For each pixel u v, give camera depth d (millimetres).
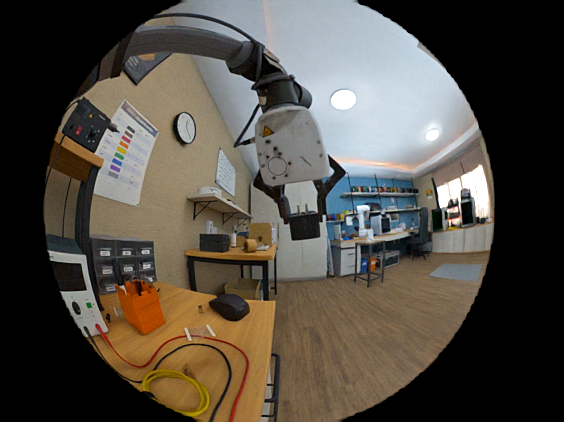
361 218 2043
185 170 860
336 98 1217
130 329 88
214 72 789
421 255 1834
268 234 1250
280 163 184
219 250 839
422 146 1570
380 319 771
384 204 3111
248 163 2724
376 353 370
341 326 902
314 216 209
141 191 483
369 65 619
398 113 1127
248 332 198
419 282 1024
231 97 1148
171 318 190
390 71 545
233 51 103
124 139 323
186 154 853
